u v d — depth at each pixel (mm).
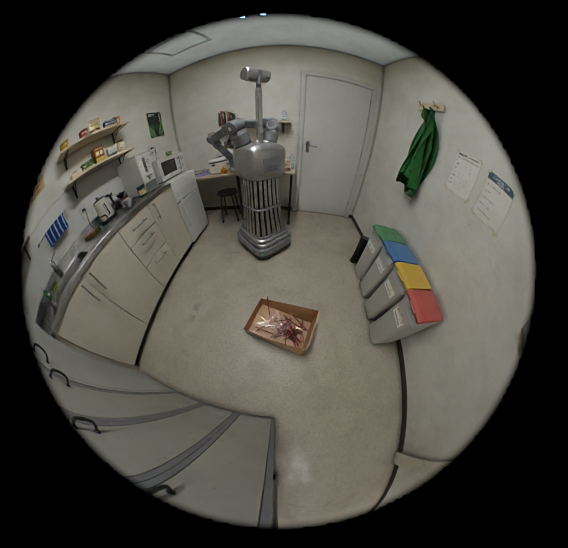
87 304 357
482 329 195
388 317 788
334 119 1032
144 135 708
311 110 989
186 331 983
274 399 717
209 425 362
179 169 1129
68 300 215
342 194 1841
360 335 986
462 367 242
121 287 649
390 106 573
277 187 1121
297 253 1550
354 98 739
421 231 742
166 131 970
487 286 209
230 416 528
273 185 1076
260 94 504
